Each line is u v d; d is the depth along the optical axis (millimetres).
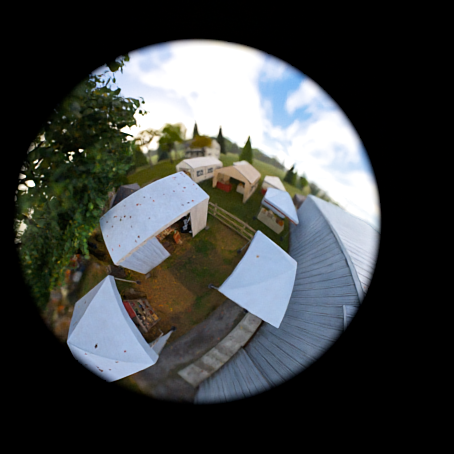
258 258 1771
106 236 1846
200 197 3552
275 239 4283
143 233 2400
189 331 1524
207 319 1958
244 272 1653
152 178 11799
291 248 3233
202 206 3763
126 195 4501
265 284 1099
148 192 2975
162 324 1655
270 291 998
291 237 3815
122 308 936
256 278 1321
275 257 1425
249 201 7033
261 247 1972
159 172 13846
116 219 2207
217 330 1506
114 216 2198
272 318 616
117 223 2184
